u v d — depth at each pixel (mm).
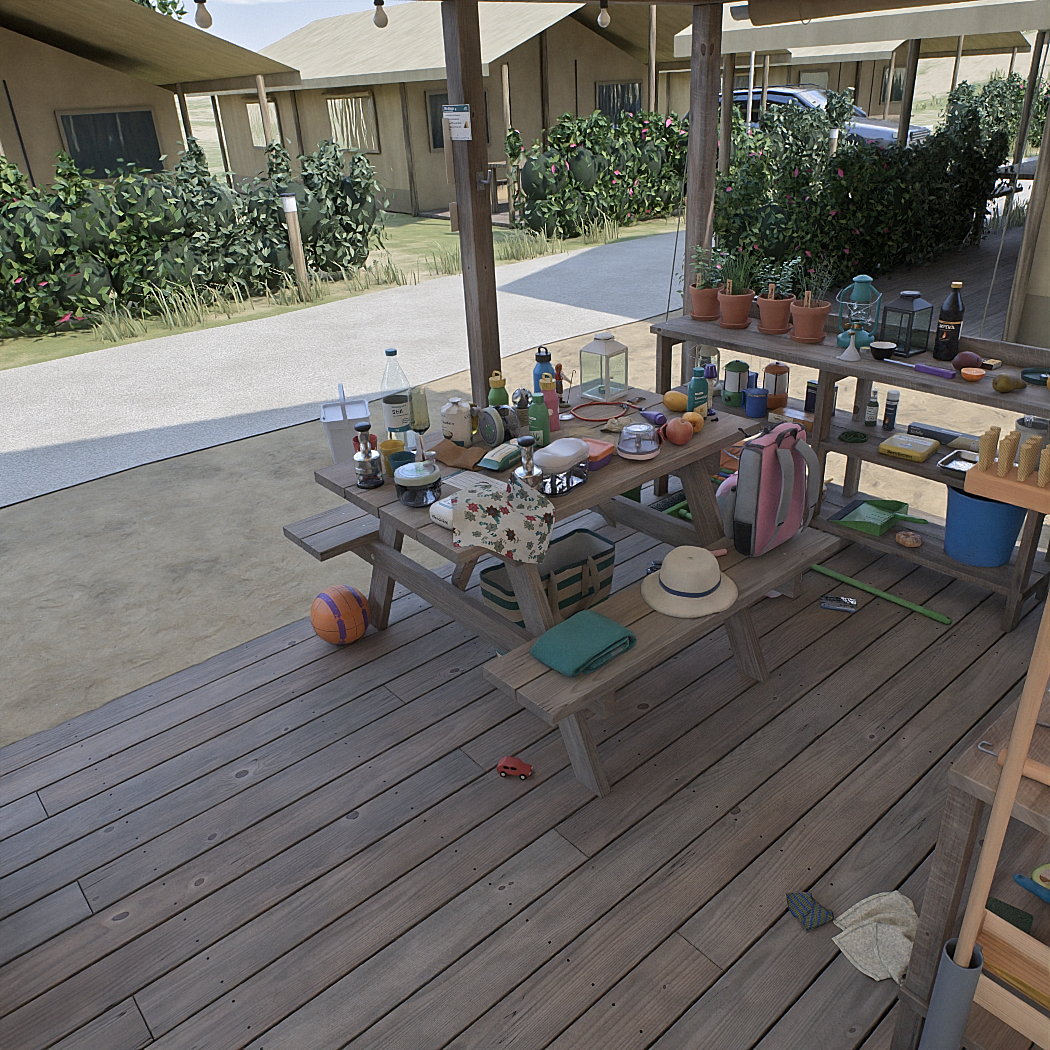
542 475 2253
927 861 2108
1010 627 2920
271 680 2897
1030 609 3053
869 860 2119
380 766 2499
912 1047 1651
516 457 2509
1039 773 1317
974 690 2673
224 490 4343
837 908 2002
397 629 3134
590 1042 1750
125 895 2136
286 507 4124
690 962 1898
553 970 1896
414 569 2683
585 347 2962
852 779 2363
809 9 3288
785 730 2552
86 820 2365
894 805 2296
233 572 3581
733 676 2793
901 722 2558
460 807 2341
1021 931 1627
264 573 3560
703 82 3610
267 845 2255
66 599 3448
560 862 2160
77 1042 1803
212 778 2489
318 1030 1801
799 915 1980
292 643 3086
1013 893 1783
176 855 2239
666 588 2362
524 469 2242
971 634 2935
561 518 2266
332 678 2889
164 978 1926
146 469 4640
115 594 3465
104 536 3936
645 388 5456
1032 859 1856
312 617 2985
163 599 3413
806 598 3186
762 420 3483
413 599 3314
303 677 2902
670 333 3613
